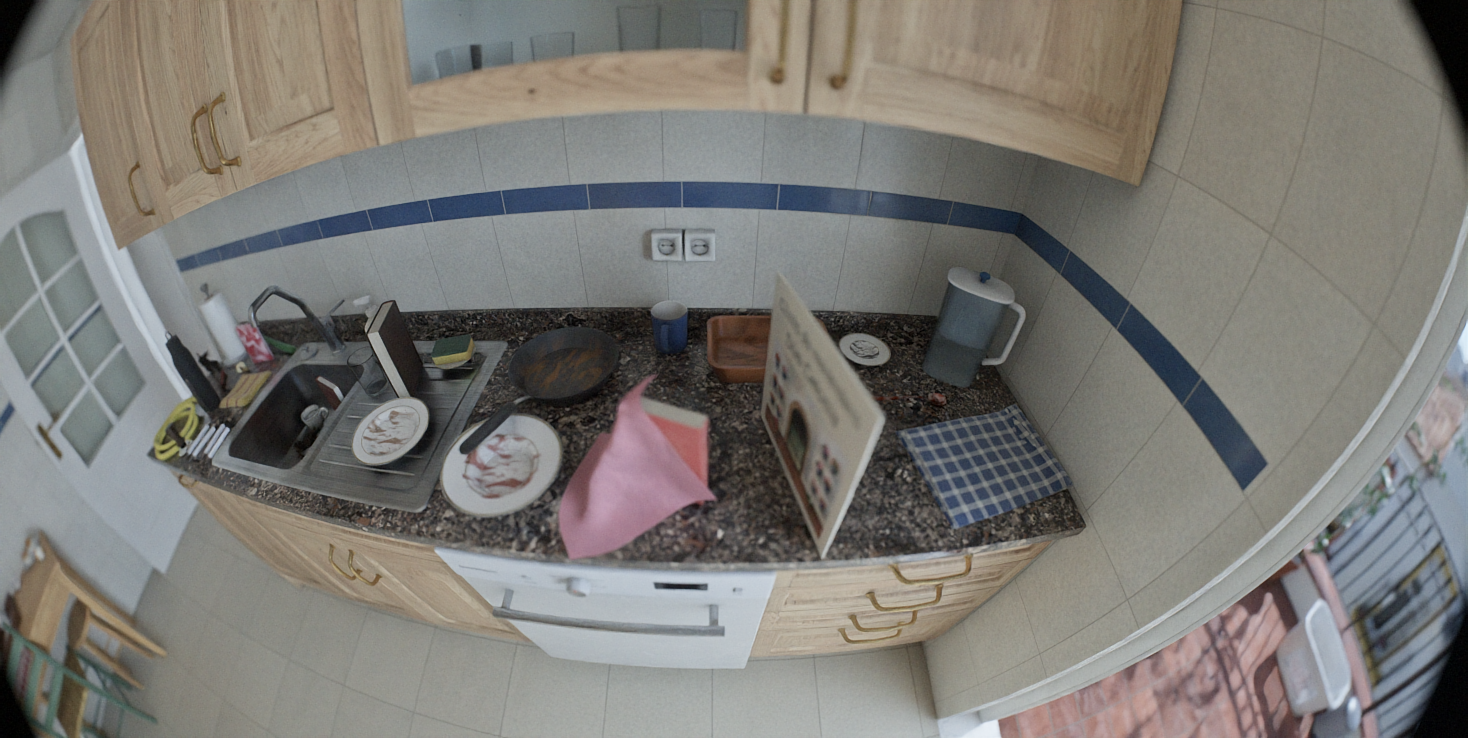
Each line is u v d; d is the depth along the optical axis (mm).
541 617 699
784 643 1050
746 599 730
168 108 311
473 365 957
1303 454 232
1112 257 611
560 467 746
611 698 1125
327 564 881
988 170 822
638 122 780
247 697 757
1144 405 544
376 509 636
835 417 532
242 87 357
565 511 677
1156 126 431
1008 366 967
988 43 409
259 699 777
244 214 784
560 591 725
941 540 645
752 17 412
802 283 1022
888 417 862
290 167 466
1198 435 424
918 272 998
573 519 665
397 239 906
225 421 726
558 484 718
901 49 432
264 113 397
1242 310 343
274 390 855
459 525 637
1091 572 618
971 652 970
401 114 452
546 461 716
